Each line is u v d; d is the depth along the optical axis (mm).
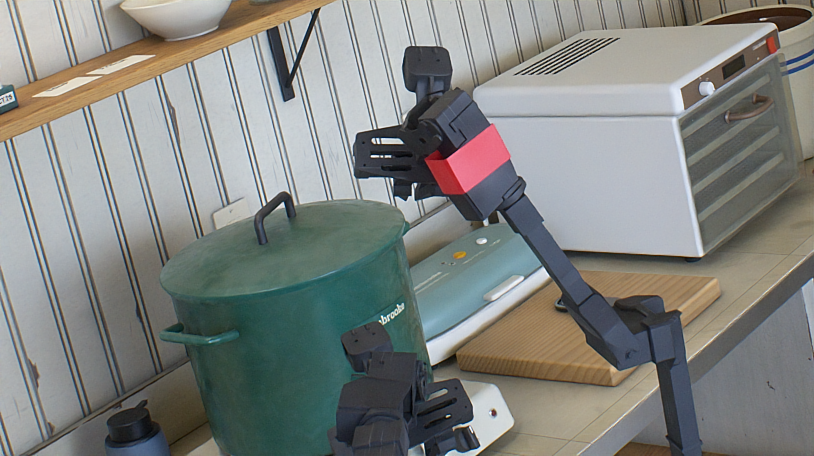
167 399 2360
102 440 2267
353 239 2041
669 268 2626
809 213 2726
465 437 2074
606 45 2866
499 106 2747
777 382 2679
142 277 2360
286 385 1994
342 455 1707
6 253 2186
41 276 2227
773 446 2720
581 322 1700
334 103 2679
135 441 2127
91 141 2307
